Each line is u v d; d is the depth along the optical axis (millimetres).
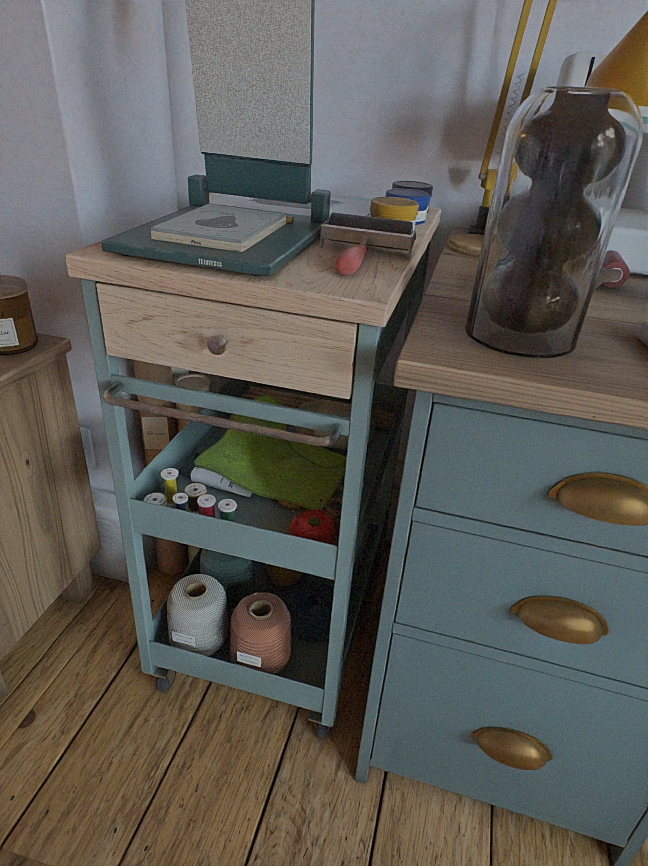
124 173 989
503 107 891
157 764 959
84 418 1104
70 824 883
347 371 620
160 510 807
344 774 963
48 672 1086
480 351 574
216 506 900
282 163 745
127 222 1021
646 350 601
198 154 1117
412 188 907
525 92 882
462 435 596
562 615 656
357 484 696
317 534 804
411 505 656
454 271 800
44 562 1045
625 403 512
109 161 946
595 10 872
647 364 571
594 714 742
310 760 978
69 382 1014
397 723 854
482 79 945
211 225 669
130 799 914
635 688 703
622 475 573
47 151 863
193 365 667
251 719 1031
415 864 865
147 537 1263
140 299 642
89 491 1135
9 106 845
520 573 663
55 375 976
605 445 562
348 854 870
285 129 716
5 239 955
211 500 823
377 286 614
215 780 943
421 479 635
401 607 738
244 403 680
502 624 708
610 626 667
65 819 888
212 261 610
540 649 712
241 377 658
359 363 616
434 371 542
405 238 692
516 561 656
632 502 564
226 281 601
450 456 611
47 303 996
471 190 1026
